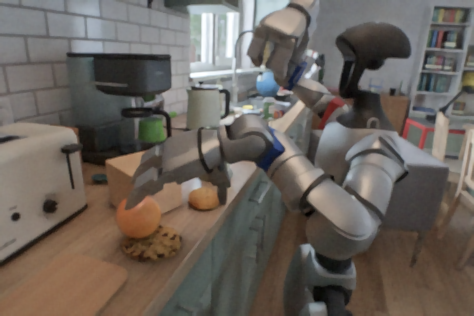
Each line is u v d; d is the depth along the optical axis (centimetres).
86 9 92.0
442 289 161.8
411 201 162.5
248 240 105.1
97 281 41.7
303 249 85.5
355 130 53.5
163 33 135.6
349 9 421.3
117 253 49.8
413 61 413.7
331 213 33.1
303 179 35.7
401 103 401.5
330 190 34.9
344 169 53.6
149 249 49.4
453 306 149.5
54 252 49.0
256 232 117.9
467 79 387.4
